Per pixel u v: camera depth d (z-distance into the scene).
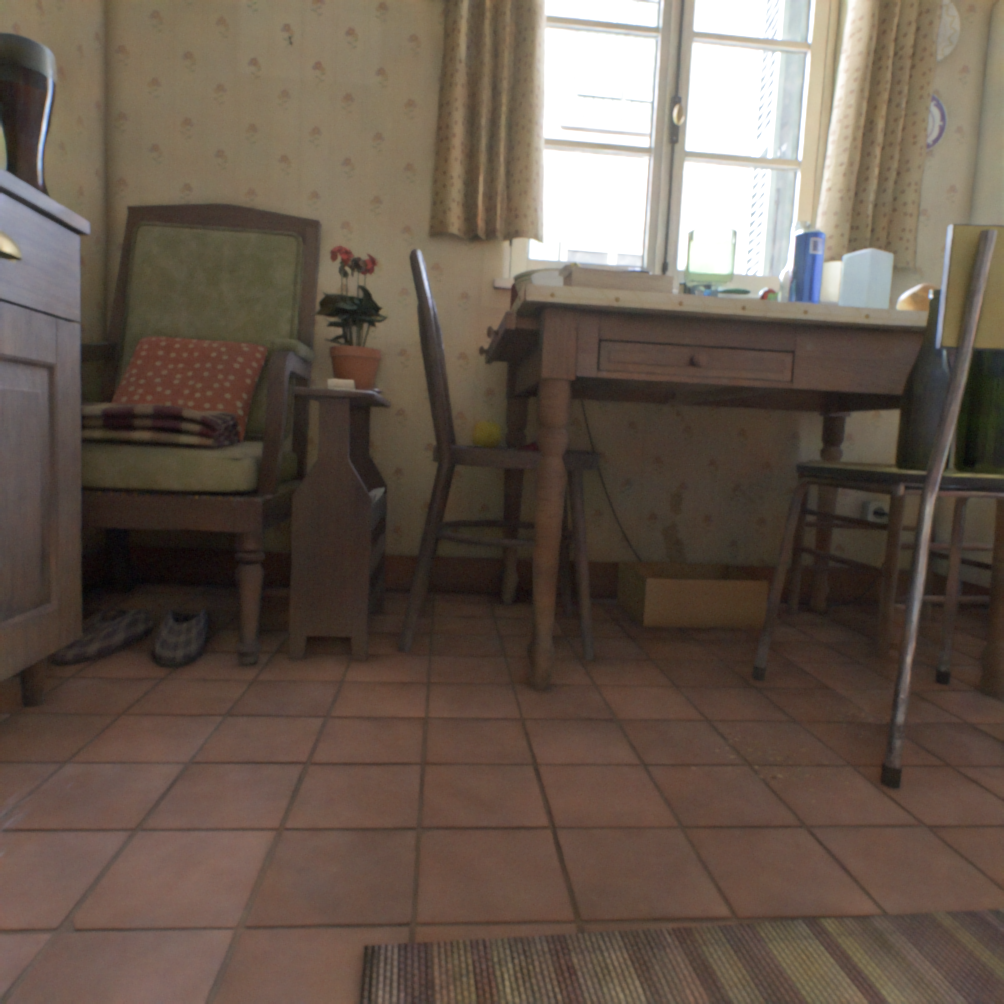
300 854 0.770
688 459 2.128
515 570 1.979
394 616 1.787
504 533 1.962
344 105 1.943
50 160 1.641
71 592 1.127
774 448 2.149
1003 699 1.383
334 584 1.410
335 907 0.687
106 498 1.296
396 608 1.869
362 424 1.761
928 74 1.964
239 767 0.959
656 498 2.131
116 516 1.301
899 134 1.986
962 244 0.951
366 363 1.622
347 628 1.421
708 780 0.987
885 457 2.184
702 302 1.219
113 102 1.889
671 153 2.150
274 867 0.745
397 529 2.069
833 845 0.838
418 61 1.949
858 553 2.207
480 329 2.035
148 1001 0.565
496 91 1.913
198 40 1.893
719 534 2.160
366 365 1.623
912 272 2.135
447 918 0.679
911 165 2.012
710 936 0.663
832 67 2.193
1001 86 2.027
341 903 0.693
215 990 0.582
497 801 0.902
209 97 1.910
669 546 2.149
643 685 1.366
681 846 0.820
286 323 1.825
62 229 1.059
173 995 0.572
